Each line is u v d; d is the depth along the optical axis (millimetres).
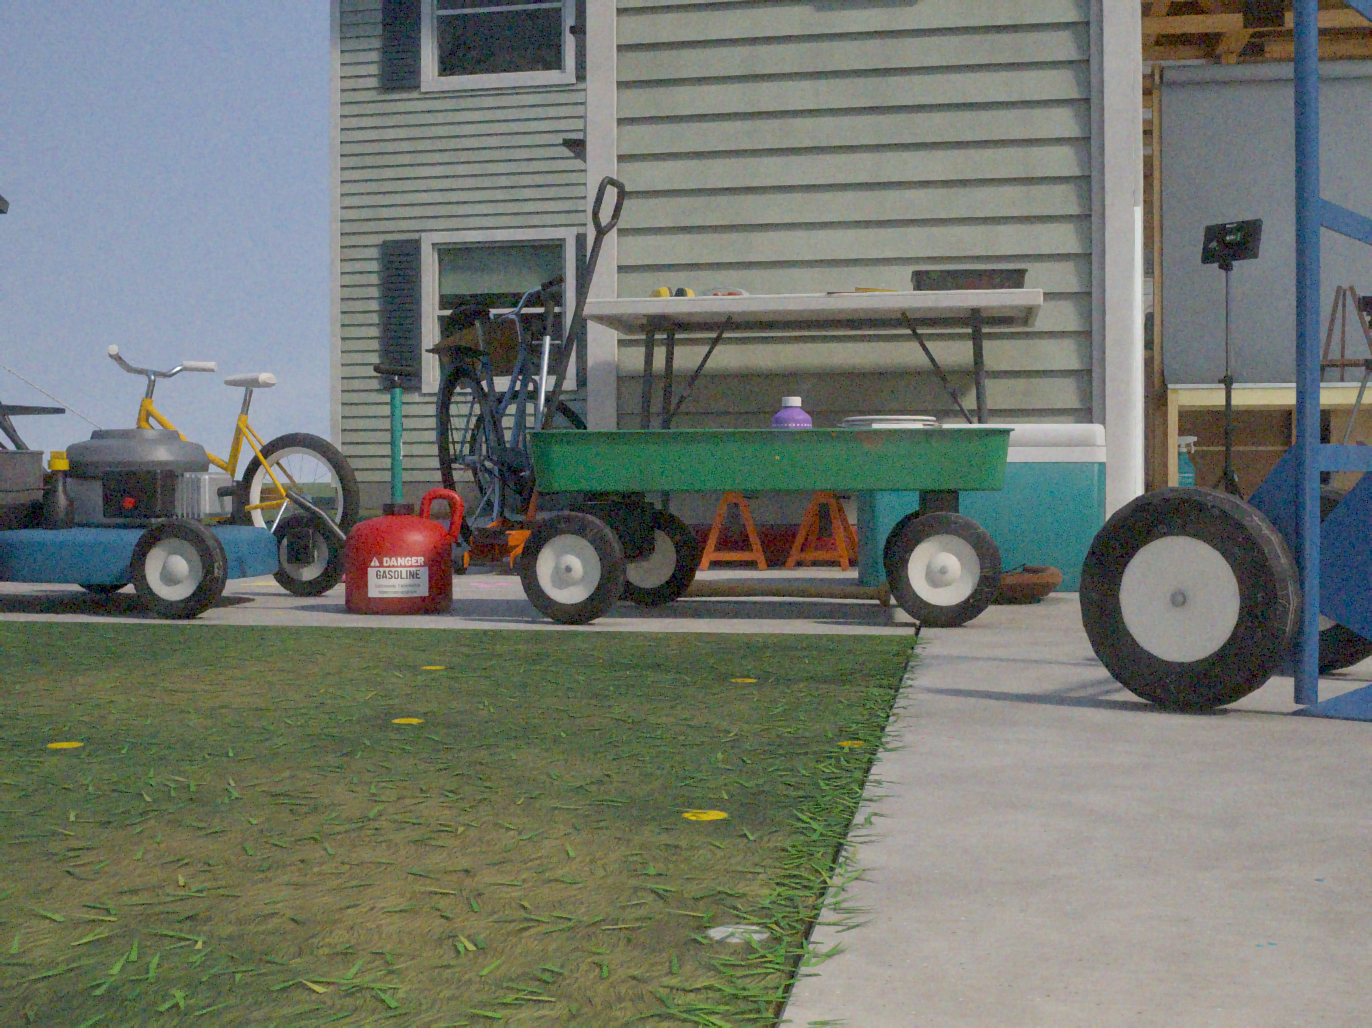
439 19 13583
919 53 4647
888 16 4661
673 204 4796
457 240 13358
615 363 4824
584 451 2778
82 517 3146
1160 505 1708
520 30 15676
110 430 3153
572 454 2781
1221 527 1664
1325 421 6533
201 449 3221
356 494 4446
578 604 2756
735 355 4770
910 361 4671
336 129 13539
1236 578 1655
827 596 3193
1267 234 6361
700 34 4764
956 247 4638
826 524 4420
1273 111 6347
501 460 5812
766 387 4756
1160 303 6461
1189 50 9005
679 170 4789
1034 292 3962
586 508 2829
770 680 1991
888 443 2715
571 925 894
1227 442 5734
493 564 4221
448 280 13492
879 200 4680
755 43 4743
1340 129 6300
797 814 1188
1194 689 1686
